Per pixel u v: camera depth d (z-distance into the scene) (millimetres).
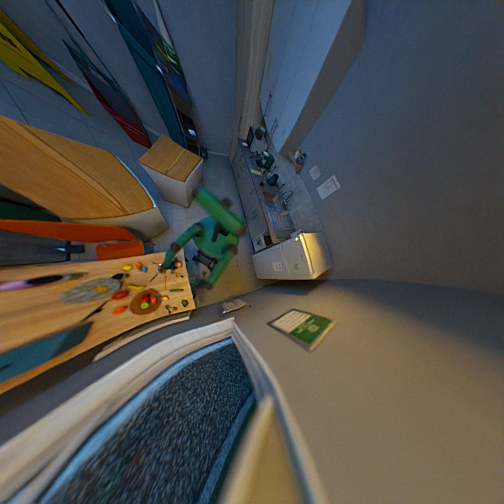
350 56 1013
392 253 876
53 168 962
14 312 796
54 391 821
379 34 962
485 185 703
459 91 753
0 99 1547
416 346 446
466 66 757
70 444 601
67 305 832
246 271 2363
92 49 1563
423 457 294
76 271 869
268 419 347
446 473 289
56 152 997
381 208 883
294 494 292
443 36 808
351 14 911
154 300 975
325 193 1296
